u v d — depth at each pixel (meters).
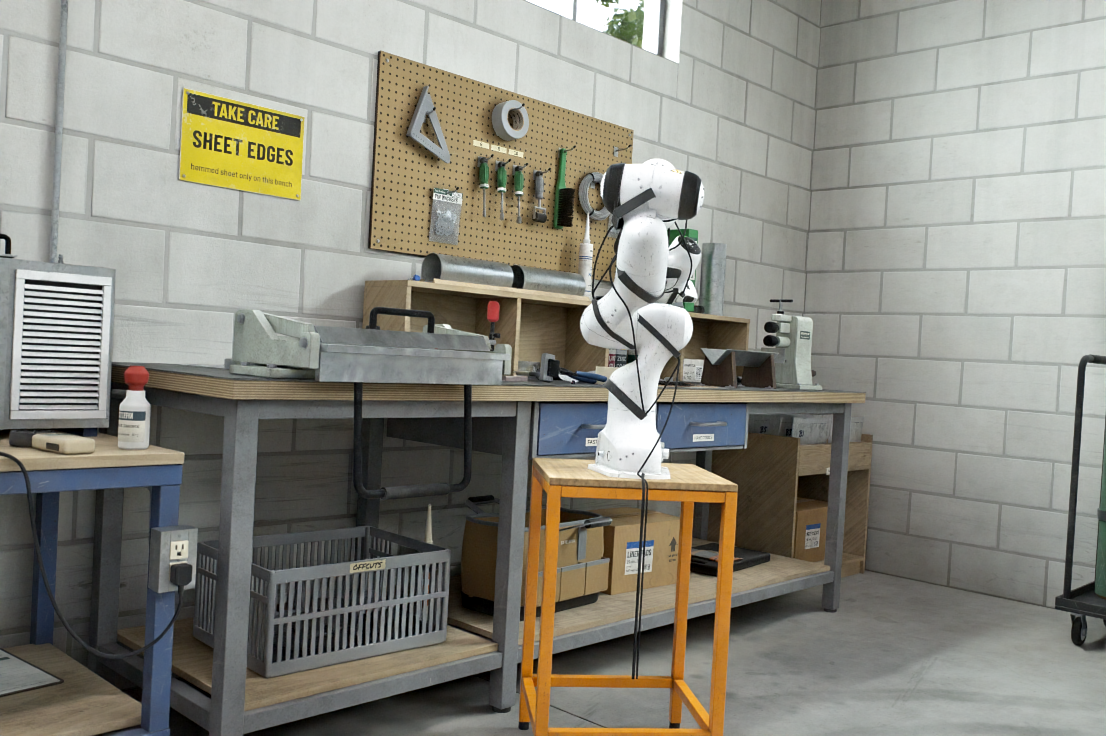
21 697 2.003
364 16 2.976
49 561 2.348
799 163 4.794
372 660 2.356
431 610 2.491
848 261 4.729
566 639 2.711
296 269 2.857
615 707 2.638
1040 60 4.147
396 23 3.060
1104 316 3.958
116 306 2.494
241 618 1.999
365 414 2.195
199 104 2.616
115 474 1.832
